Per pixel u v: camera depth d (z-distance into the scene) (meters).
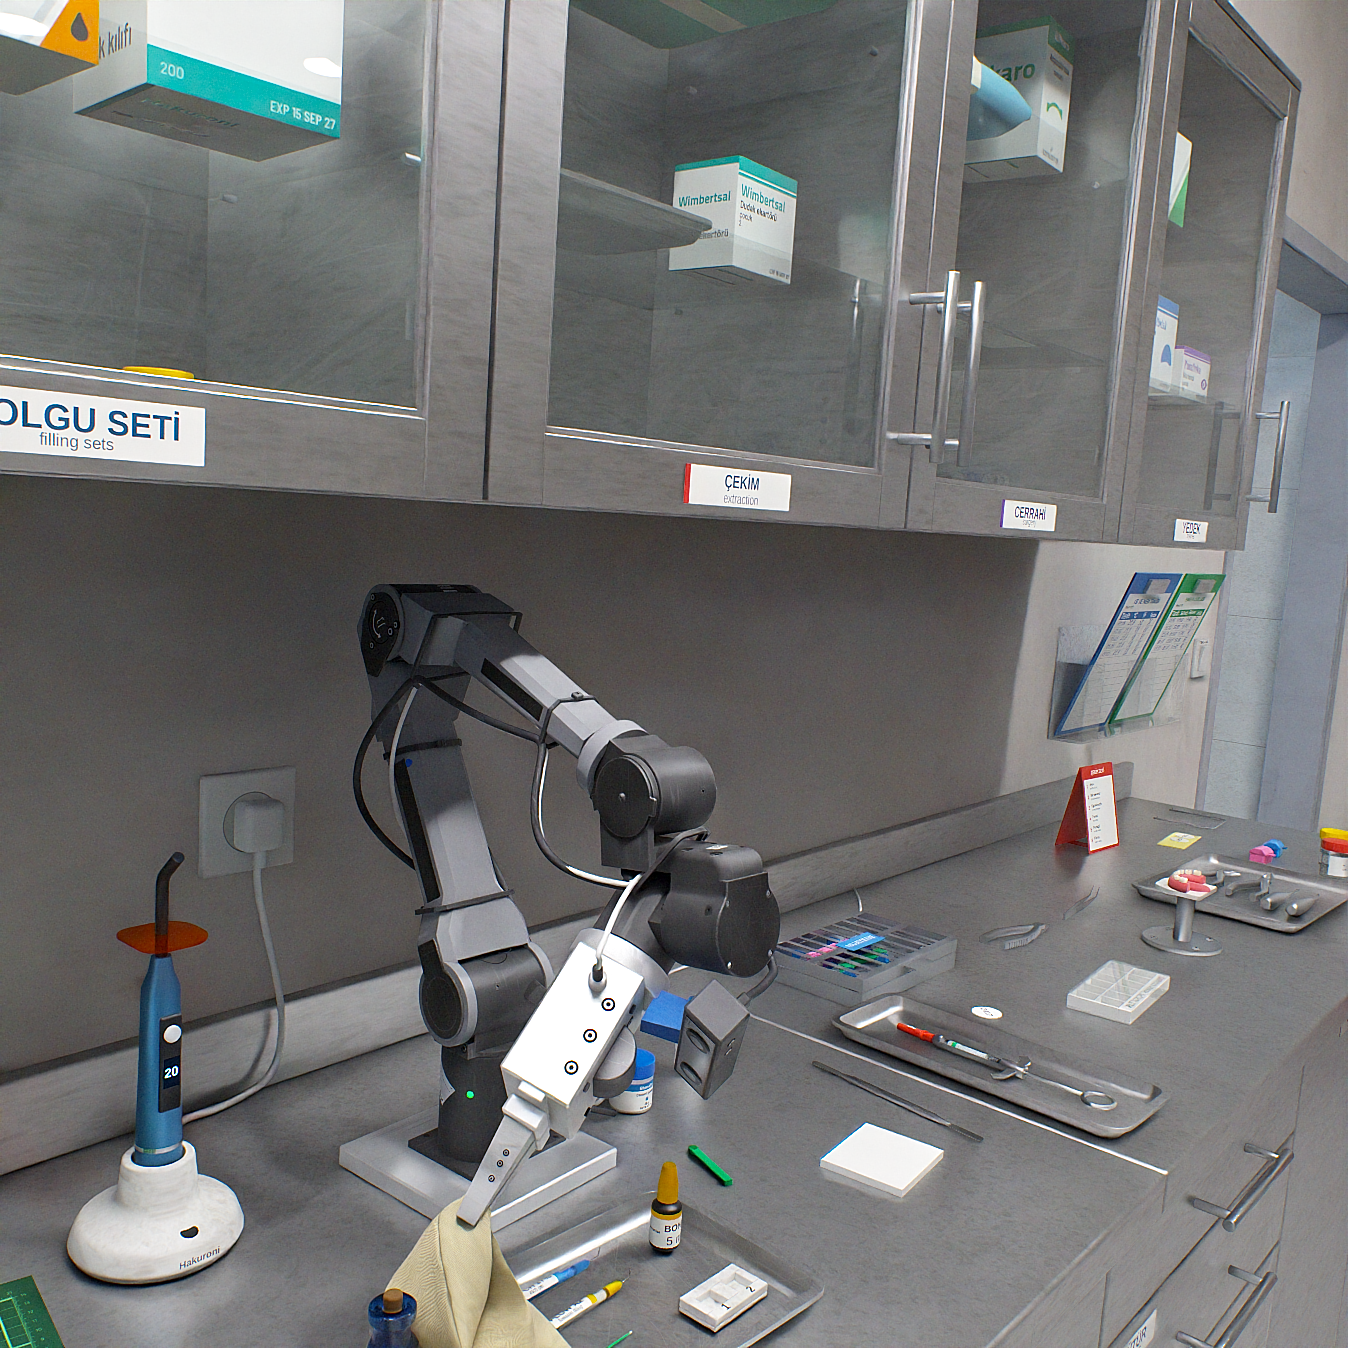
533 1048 0.725
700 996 0.724
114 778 0.956
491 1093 0.926
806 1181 0.975
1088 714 2.322
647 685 1.408
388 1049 1.160
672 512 0.902
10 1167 0.913
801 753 1.659
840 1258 0.875
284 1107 1.038
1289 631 3.792
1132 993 1.401
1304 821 3.794
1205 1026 1.344
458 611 0.926
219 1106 1.022
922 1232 0.914
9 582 0.880
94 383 0.583
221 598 1.004
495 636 0.908
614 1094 0.766
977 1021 1.270
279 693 1.055
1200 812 2.434
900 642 1.815
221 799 1.015
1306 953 1.613
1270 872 1.978
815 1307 0.819
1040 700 2.204
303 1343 0.752
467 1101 0.926
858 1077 1.165
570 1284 0.823
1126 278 1.453
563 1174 0.931
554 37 0.762
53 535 0.899
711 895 0.752
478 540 1.196
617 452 0.851
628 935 0.777
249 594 1.022
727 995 0.725
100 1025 0.974
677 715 1.455
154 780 0.981
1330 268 3.153
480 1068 0.922
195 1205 0.834
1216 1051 1.279
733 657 1.521
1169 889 1.594
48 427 0.569
